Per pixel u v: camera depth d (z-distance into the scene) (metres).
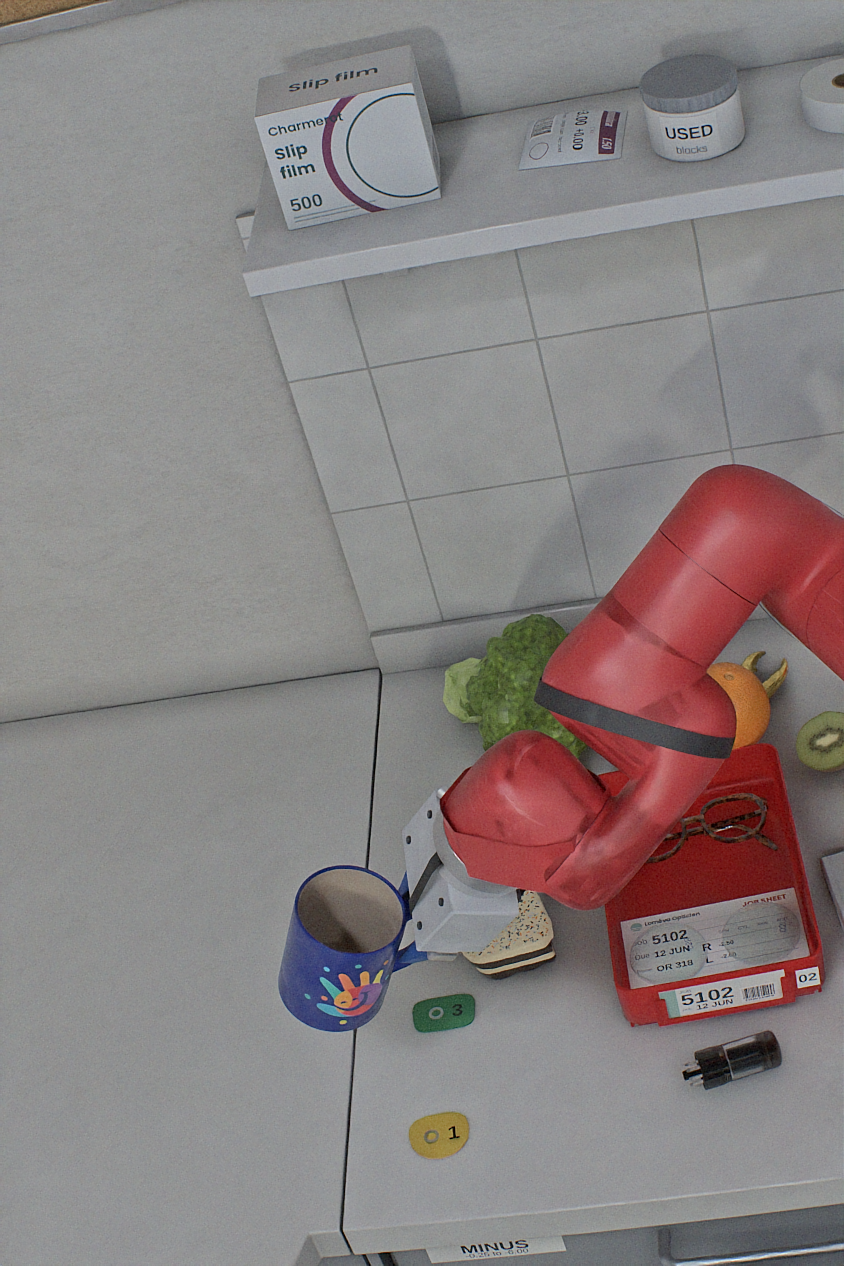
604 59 1.572
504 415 1.797
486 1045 1.628
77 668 2.029
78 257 1.710
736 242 1.669
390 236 1.486
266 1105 1.631
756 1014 1.588
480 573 1.918
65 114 1.619
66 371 1.790
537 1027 1.629
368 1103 1.610
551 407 1.789
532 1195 1.508
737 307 1.712
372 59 1.496
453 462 1.833
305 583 1.945
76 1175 1.618
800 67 1.550
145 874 1.865
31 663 2.027
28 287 1.732
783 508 1.228
